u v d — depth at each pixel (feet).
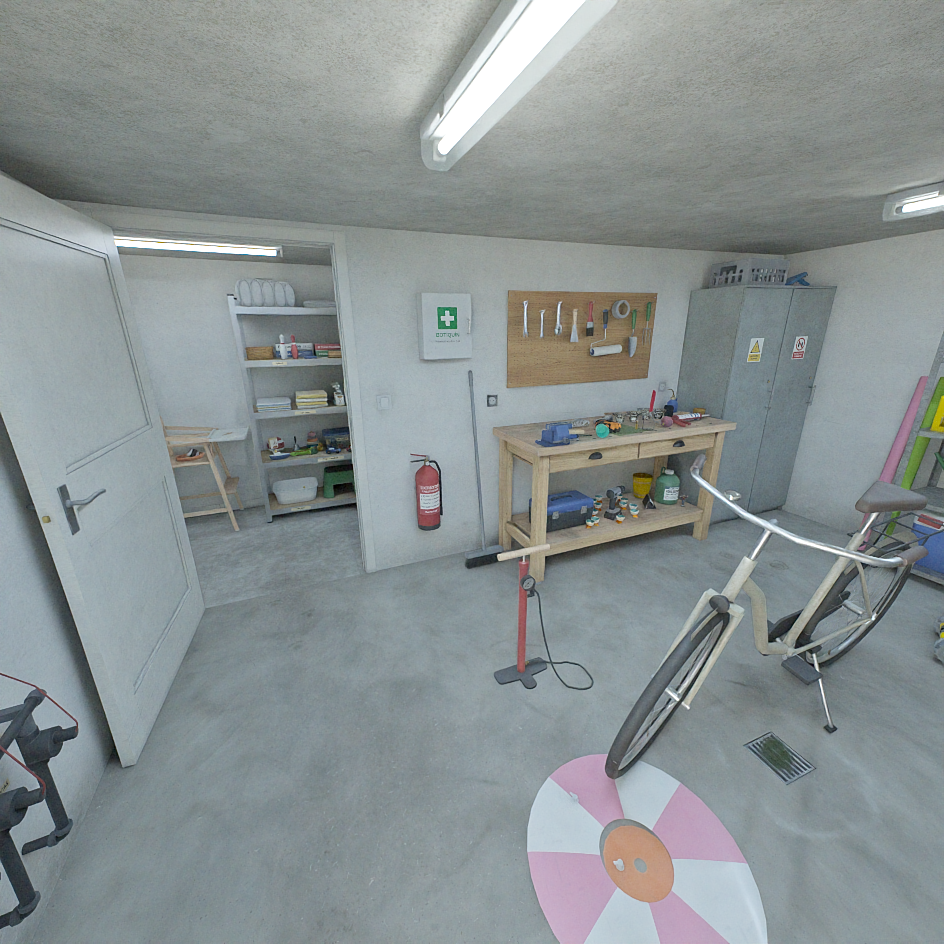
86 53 2.906
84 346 5.291
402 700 6.197
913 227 8.659
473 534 10.232
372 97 3.382
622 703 6.115
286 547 10.584
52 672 4.591
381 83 3.195
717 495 4.478
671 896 4.090
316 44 2.774
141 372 6.636
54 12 2.554
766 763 5.478
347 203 6.151
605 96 3.415
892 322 9.759
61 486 4.479
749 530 11.193
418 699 6.209
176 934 3.923
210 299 11.235
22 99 3.495
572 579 9.088
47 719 4.429
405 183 5.328
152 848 4.546
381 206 6.305
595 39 2.755
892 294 9.706
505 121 3.782
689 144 4.348
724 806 4.842
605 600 8.386
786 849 4.471
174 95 3.379
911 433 8.621
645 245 9.651
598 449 8.672
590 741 5.568
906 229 8.823
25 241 4.500
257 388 12.205
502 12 2.414
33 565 4.508
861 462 10.586
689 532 11.108
